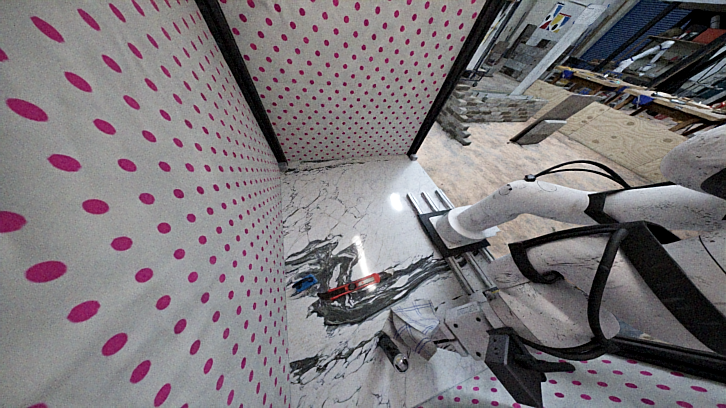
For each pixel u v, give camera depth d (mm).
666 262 125
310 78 415
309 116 505
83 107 98
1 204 67
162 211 132
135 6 150
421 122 636
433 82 502
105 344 86
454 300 418
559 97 3060
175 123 166
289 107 467
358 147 676
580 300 184
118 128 114
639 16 8381
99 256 91
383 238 501
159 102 153
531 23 8292
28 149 76
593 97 2054
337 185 611
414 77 475
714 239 118
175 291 128
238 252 226
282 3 299
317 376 306
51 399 68
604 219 265
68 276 79
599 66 5188
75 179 89
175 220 142
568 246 172
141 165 124
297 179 604
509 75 6058
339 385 302
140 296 105
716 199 184
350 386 303
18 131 74
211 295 163
